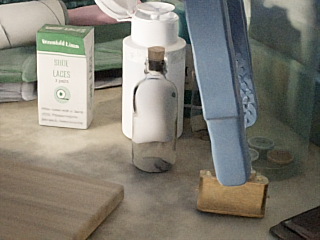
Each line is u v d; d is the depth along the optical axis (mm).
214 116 365
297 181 657
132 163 681
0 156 686
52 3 848
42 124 752
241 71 427
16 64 829
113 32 943
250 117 438
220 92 360
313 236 559
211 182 590
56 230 544
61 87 735
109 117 778
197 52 354
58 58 726
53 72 731
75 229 546
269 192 637
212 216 597
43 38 721
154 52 636
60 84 734
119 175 658
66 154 694
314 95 719
